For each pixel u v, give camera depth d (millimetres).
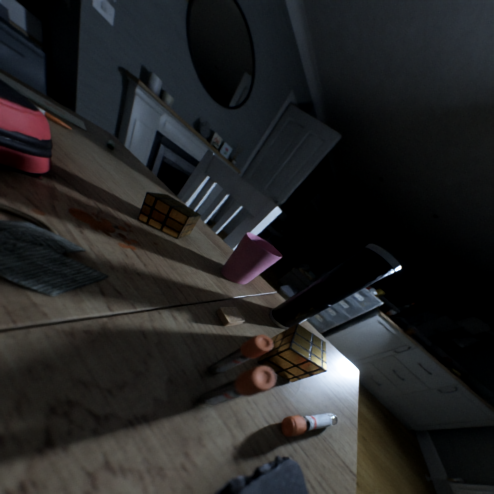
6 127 138
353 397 242
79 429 77
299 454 132
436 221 2270
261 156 2060
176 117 1325
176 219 241
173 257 223
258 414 136
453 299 4098
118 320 123
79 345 99
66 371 88
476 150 1225
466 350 2250
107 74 1106
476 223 1806
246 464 106
